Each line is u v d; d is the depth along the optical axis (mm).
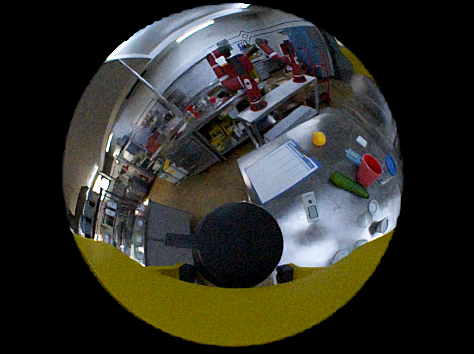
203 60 2444
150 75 2212
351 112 308
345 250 174
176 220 1360
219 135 1884
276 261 54
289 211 371
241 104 2228
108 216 728
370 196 183
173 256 996
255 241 64
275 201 420
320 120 444
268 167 503
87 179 1703
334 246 215
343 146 327
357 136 284
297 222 336
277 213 393
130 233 1779
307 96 1380
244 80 746
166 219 1223
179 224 1369
